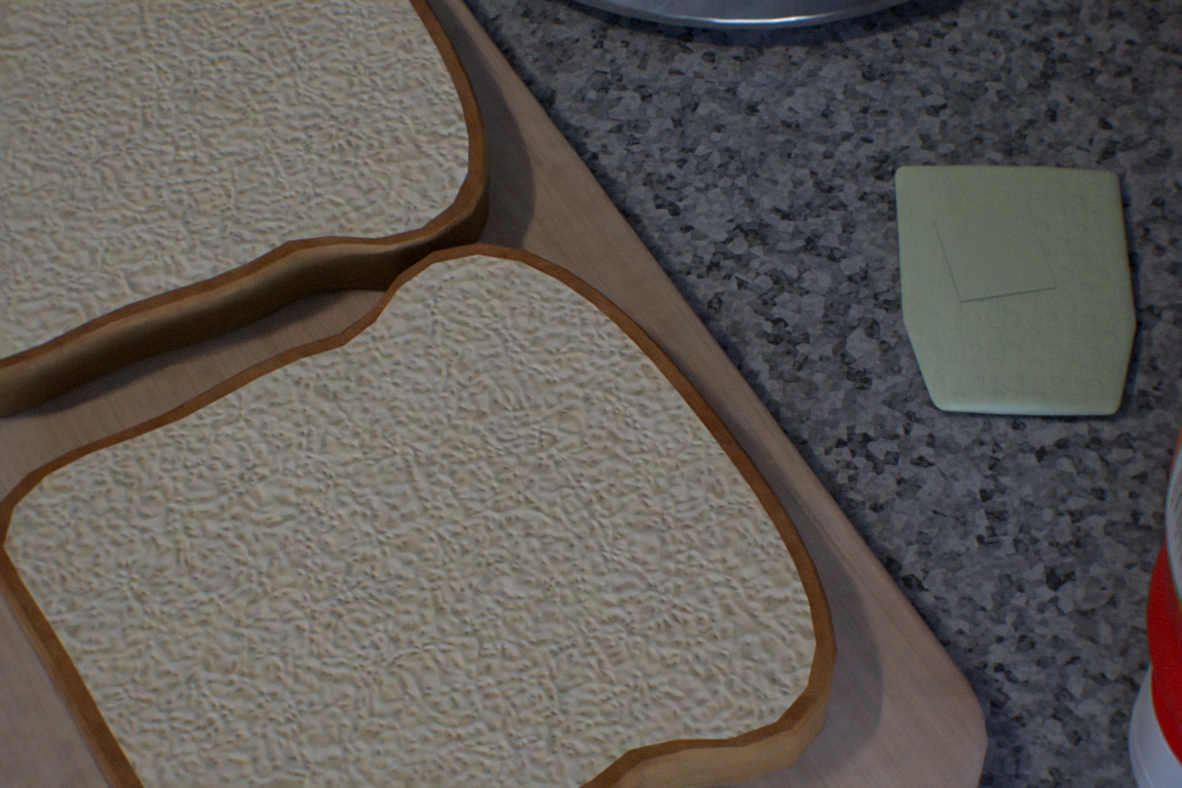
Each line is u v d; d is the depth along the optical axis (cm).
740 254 46.9
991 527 43.5
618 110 49.0
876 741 39.8
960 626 42.4
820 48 49.9
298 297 44.7
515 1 50.6
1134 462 44.3
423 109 45.7
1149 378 45.3
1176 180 47.9
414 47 46.5
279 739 38.4
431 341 42.7
